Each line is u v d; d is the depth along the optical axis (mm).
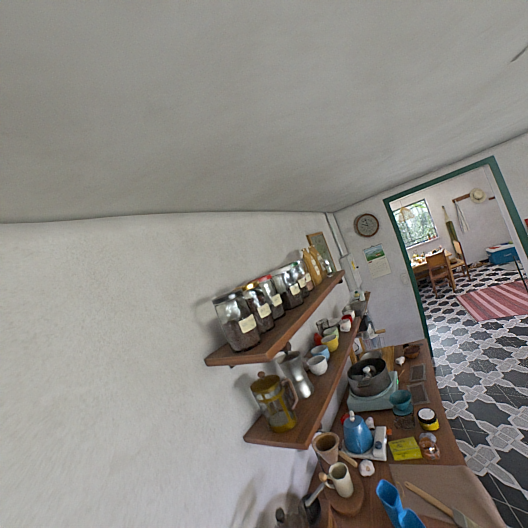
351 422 968
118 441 414
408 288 2499
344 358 1006
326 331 1287
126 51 197
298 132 549
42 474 328
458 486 692
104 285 525
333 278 1275
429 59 371
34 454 327
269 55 271
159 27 189
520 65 539
